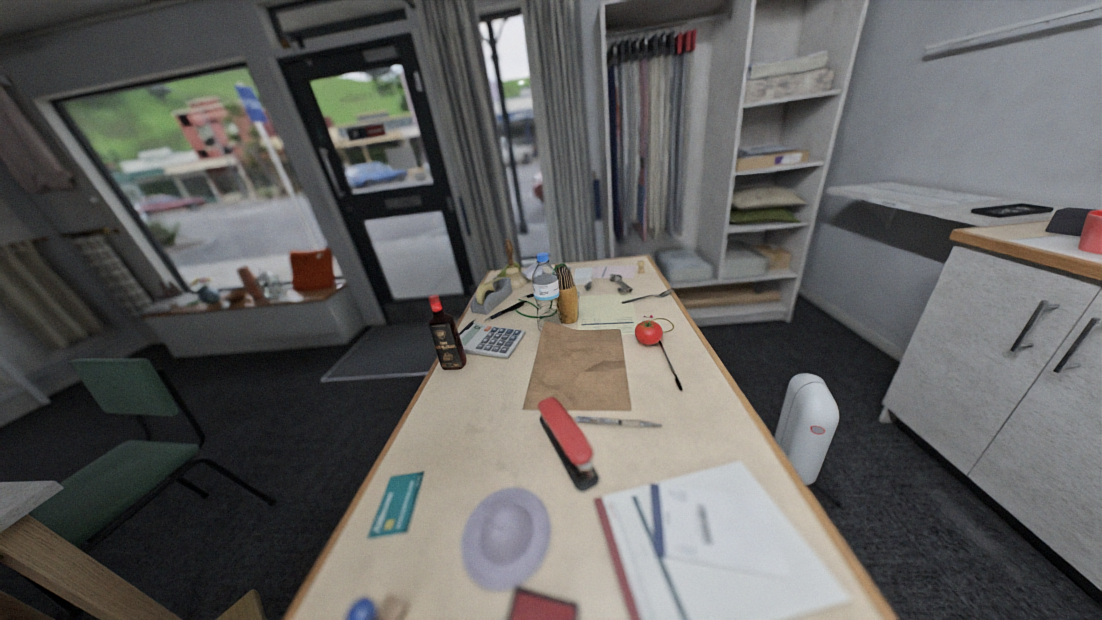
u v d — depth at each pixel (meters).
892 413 1.409
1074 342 0.807
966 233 1.029
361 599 0.303
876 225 1.811
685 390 0.564
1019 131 1.204
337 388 2.186
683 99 1.694
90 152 2.500
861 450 1.338
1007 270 0.954
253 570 1.233
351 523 0.431
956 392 1.116
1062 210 0.925
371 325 2.961
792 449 1.010
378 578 0.370
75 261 2.804
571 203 2.265
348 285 2.793
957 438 1.126
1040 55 1.134
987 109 1.290
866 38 1.770
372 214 2.501
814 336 2.018
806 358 1.855
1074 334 0.835
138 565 1.307
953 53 1.384
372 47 2.009
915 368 1.248
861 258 1.926
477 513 0.419
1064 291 0.845
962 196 1.330
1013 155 1.226
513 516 0.382
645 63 1.625
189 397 2.322
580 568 0.353
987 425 1.036
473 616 0.329
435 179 2.350
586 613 0.320
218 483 1.616
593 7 1.845
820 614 0.298
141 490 1.079
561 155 2.126
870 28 1.742
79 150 2.460
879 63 1.710
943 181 1.465
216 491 1.575
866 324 1.933
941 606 0.911
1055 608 0.880
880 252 1.801
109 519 1.008
